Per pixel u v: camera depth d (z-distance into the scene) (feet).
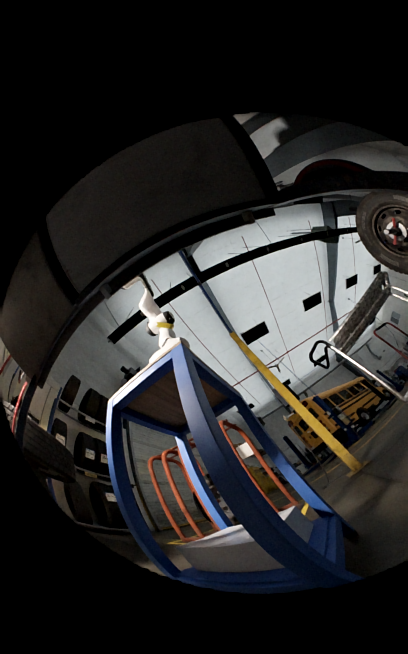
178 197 0.539
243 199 0.748
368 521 0.685
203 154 0.288
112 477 0.577
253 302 25.170
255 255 12.188
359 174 0.282
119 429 1.048
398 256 2.501
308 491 1.118
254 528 0.336
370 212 2.080
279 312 29.727
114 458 0.733
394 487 1.072
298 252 22.406
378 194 1.468
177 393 1.705
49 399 2.854
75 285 0.489
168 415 1.826
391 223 1.848
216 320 23.781
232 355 30.828
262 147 0.592
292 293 28.096
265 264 21.397
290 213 16.530
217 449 0.651
